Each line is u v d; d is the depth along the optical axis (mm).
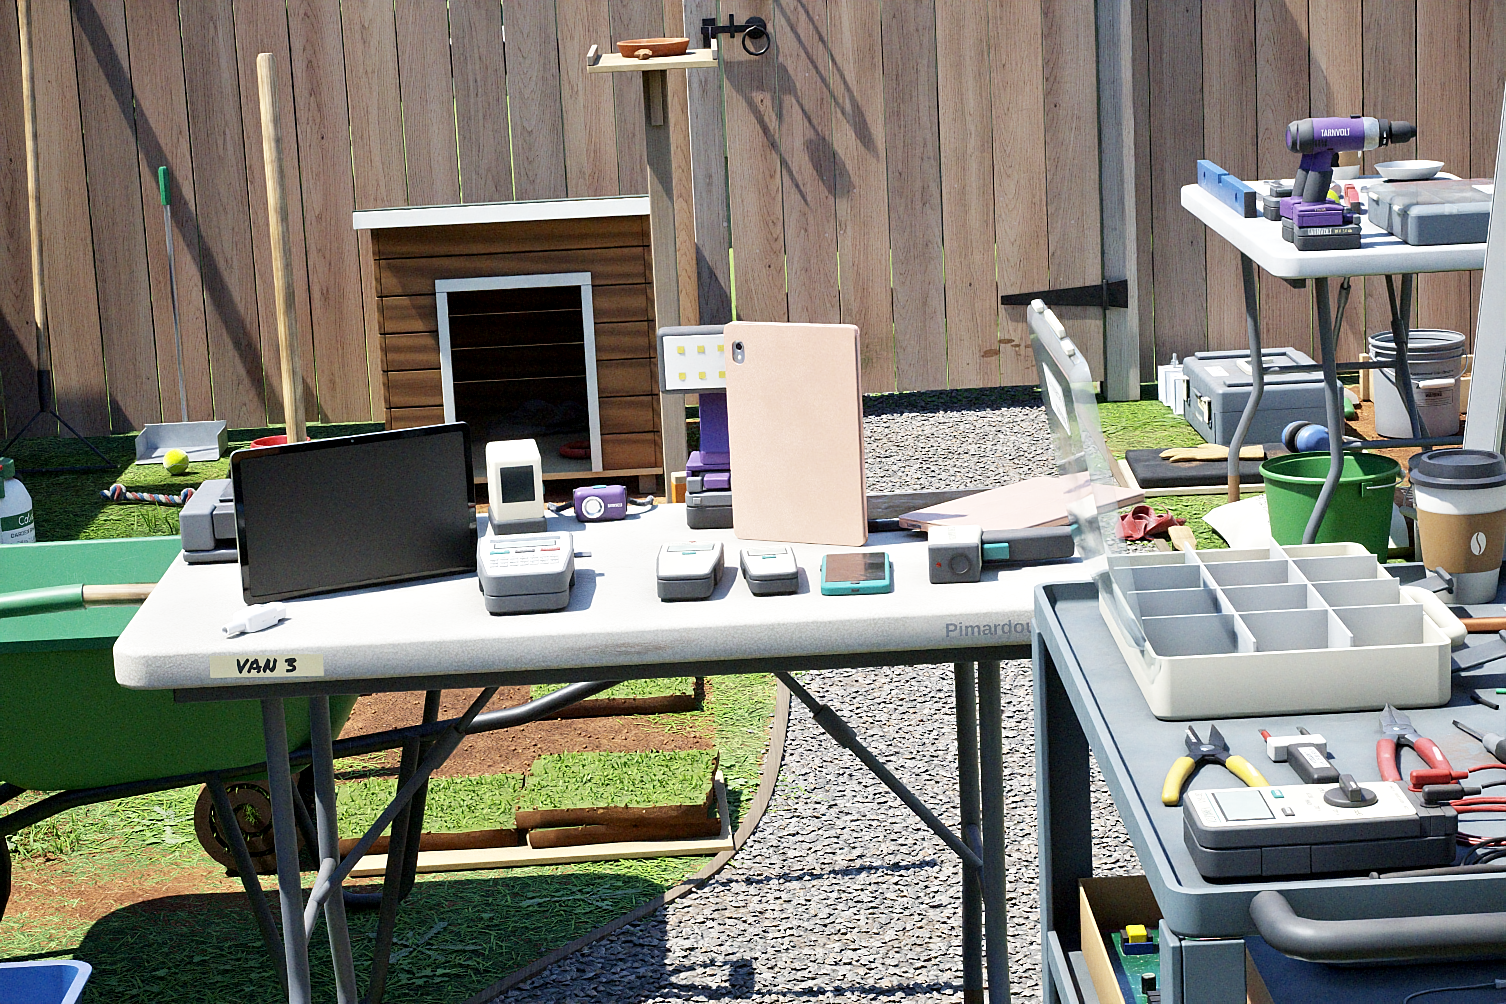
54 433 8479
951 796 5109
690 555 3467
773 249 8305
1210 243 8424
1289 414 7618
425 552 3547
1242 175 8387
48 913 4751
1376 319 8476
